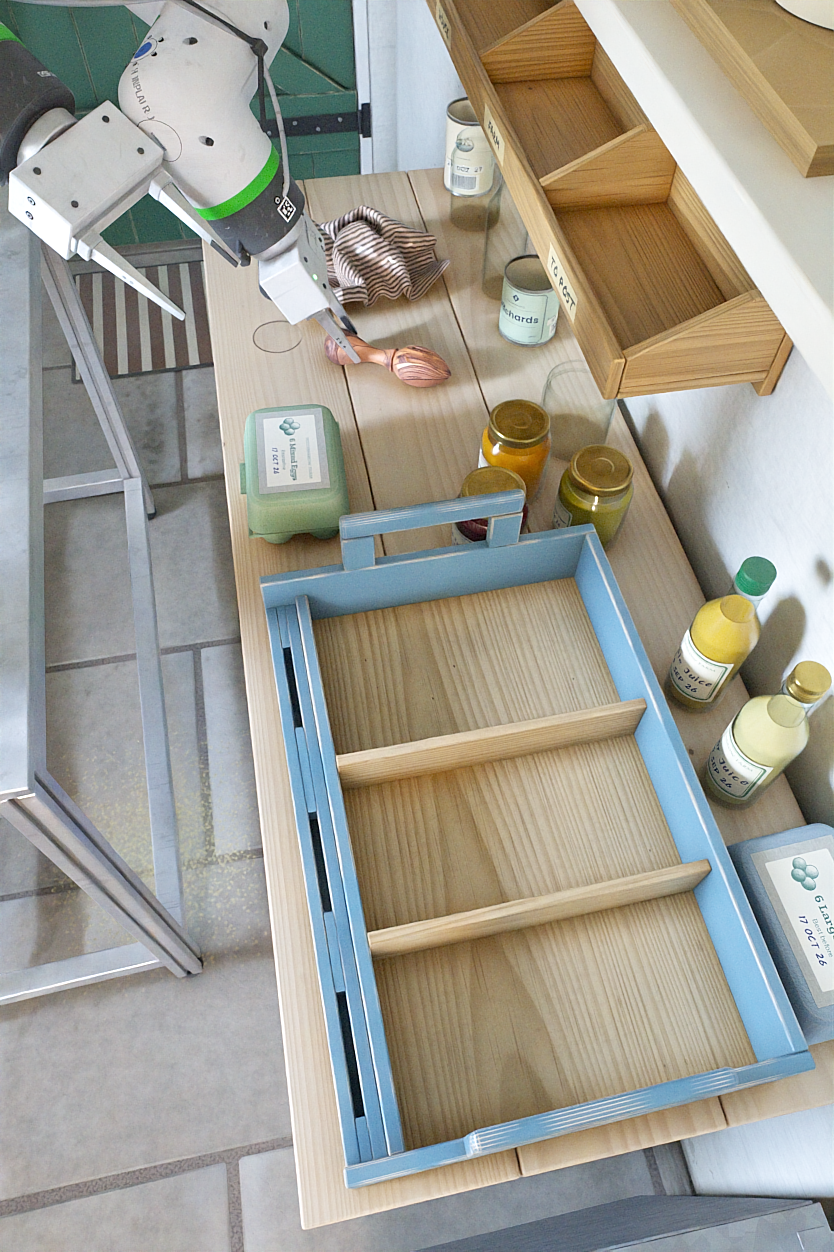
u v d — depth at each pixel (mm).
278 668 808
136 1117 1329
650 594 921
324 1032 684
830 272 326
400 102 2247
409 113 2152
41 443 1065
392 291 1161
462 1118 641
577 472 878
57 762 1645
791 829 710
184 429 2131
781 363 725
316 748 765
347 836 710
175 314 811
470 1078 656
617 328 755
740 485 836
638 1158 1311
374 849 751
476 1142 512
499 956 704
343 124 2320
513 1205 1276
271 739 821
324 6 2109
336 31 2158
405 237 1181
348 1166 565
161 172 823
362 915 676
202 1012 1411
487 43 1036
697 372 715
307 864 708
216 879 1530
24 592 886
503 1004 685
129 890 1056
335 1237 1252
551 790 784
